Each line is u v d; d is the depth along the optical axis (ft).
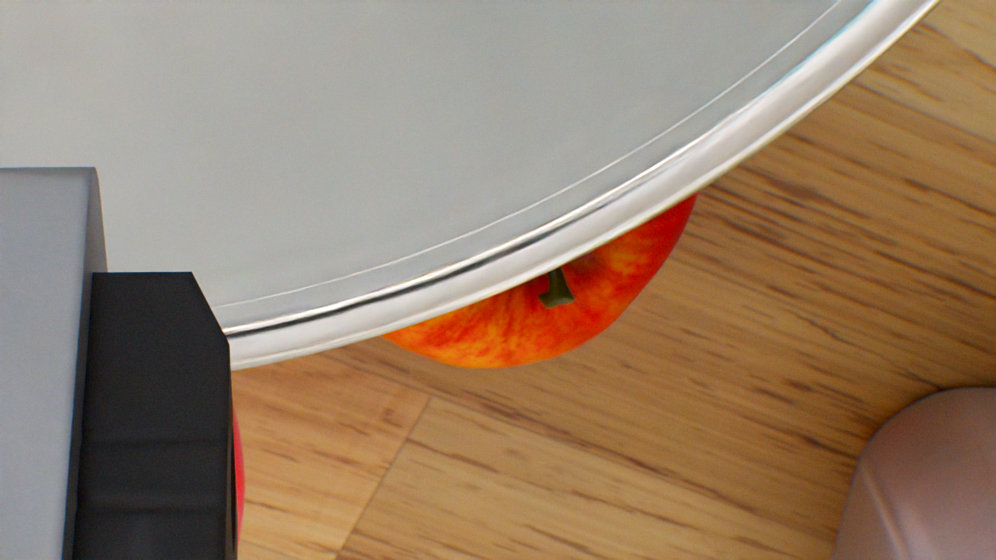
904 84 1.506
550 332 1.332
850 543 1.635
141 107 0.760
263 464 1.591
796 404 1.611
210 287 0.674
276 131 0.736
